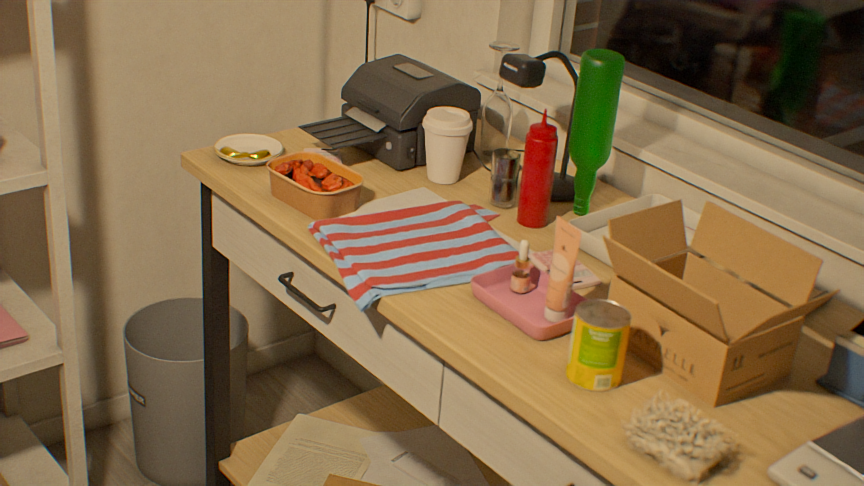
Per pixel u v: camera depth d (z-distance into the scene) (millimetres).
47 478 2518
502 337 1711
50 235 2164
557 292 1728
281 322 3174
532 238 2000
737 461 1490
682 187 2111
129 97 2604
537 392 1593
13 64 2405
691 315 1578
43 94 2028
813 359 1721
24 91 2444
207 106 2743
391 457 2569
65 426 2372
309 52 2866
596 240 1928
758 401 1614
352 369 3147
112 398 2906
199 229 2874
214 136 2790
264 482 2466
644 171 2173
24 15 2378
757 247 1685
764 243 1676
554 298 1734
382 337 1870
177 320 2812
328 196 1973
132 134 2647
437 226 1993
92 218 2670
